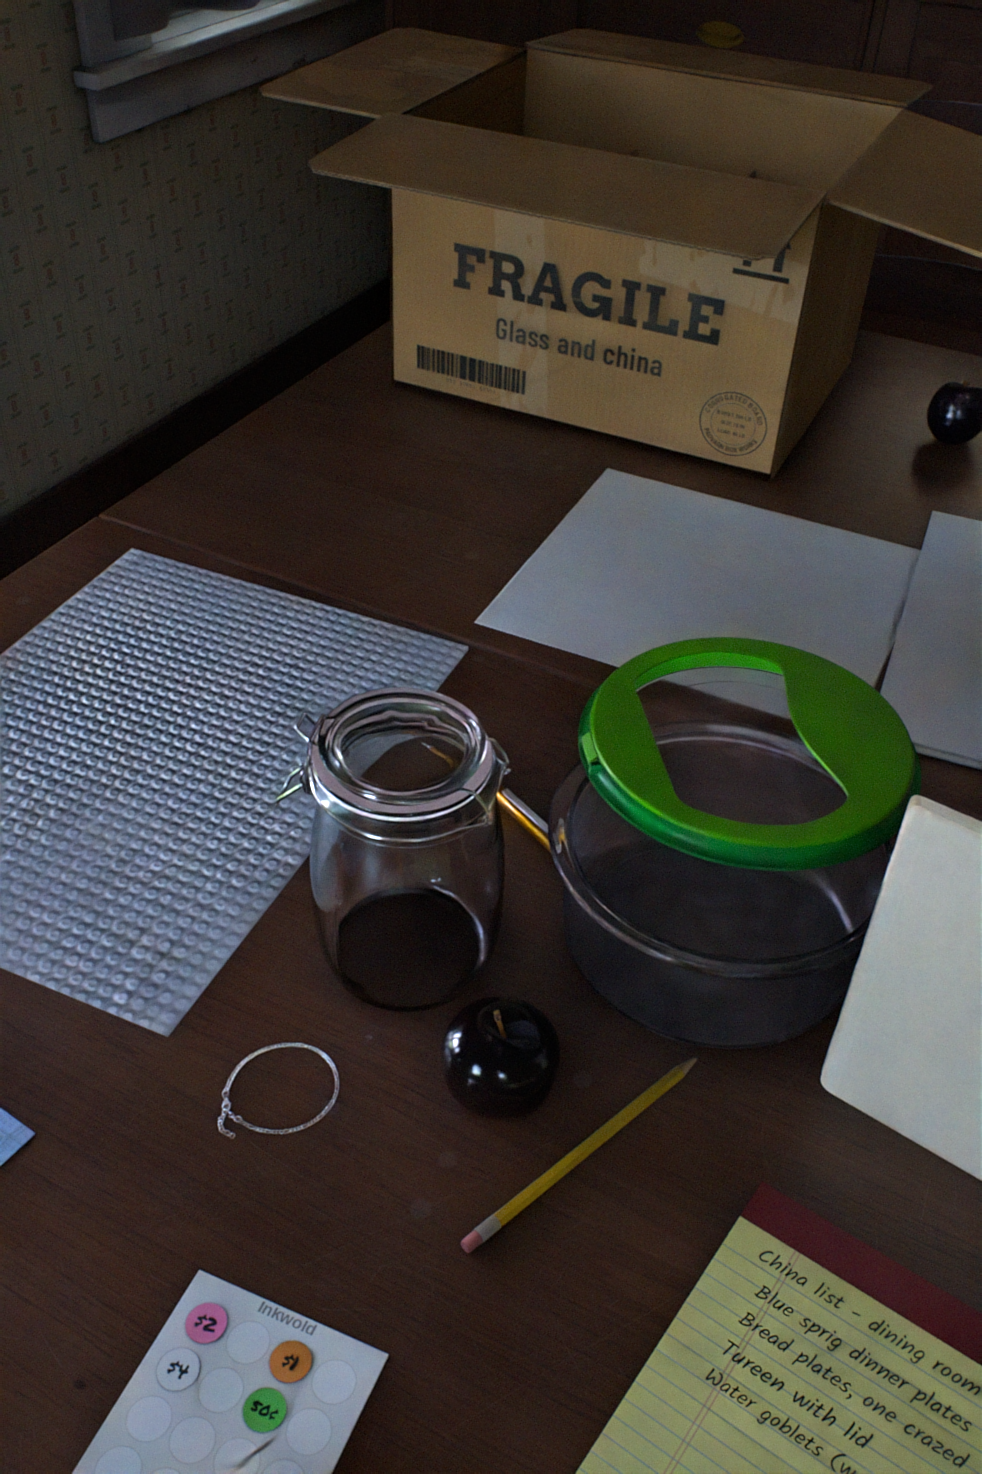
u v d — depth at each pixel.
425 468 1.233
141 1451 0.574
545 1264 0.647
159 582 1.071
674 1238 0.659
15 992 0.760
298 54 2.586
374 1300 0.630
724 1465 0.573
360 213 2.992
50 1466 0.570
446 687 0.986
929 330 2.516
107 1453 0.573
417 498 1.192
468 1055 0.675
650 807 0.660
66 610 1.038
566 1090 0.723
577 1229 0.661
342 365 1.392
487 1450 0.581
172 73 2.299
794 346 1.156
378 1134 0.698
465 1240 0.648
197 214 2.503
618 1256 0.651
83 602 1.047
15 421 2.263
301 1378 0.600
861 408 1.357
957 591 1.096
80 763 0.909
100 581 1.070
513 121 1.422
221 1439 0.579
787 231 1.009
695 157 1.388
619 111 1.395
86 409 2.409
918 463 1.273
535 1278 0.641
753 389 1.193
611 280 1.191
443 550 1.128
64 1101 0.707
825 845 0.648
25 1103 0.705
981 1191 0.685
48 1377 0.598
